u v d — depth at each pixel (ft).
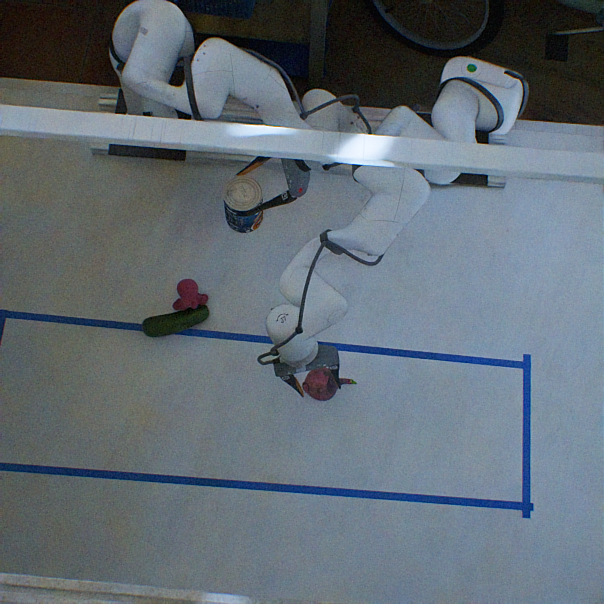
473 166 4.353
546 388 7.565
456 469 7.329
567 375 7.605
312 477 7.291
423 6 11.817
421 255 7.950
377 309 7.777
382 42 11.623
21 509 7.174
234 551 7.090
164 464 7.309
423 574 7.053
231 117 8.338
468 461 7.352
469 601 6.991
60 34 11.593
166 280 7.838
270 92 6.543
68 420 7.417
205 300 7.587
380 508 7.217
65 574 7.015
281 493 7.245
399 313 7.768
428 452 7.372
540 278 7.894
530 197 8.154
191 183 8.153
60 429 7.392
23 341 7.636
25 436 7.368
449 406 7.502
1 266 7.860
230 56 6.337
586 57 11.591
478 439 7.413
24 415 7.426
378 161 4.369
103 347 7.629
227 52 6.329
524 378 7.590
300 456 7.346
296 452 7.356
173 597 3.728
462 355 7.650
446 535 7.154
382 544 7.124
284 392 7.522
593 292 7.857
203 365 7.589
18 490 7.223
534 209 8.115
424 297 7.820
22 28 11.615
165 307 7.756
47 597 3.721
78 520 7.152
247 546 7.104
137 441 7.368
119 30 6.567
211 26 10.393
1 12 11.692
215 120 8.372
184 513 7.182
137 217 8.033
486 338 7.704
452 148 4.384
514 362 7.636
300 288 6.471
